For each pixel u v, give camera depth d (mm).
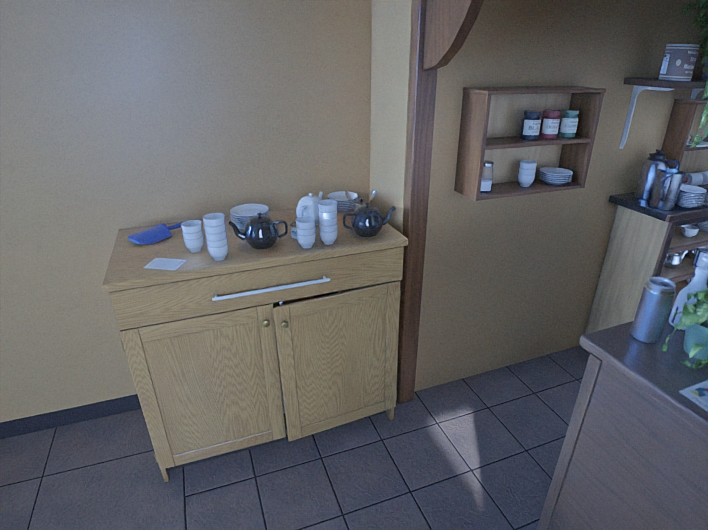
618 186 2335
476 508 1790
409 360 2230
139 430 2171
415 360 2245
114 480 1907
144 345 1591
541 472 1942
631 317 2404
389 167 1986
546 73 1896
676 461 918
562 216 2278
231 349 1725
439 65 1558
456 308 2281
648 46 2028
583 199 2282
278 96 1916
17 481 1887
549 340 2665
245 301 1654
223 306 1631
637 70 2063
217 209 2026
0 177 1672
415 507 1799
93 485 1881
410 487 1885
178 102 1789
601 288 2568
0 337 1914
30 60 1558
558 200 2223
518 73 1849
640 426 994
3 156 1648
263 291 1623
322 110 2007
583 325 2725
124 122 1750
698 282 1089
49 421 2153
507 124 1925
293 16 1805
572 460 1221
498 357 2560
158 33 1666
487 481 1907
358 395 2051
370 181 2225
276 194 2094
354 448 2080
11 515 1740
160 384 1678
